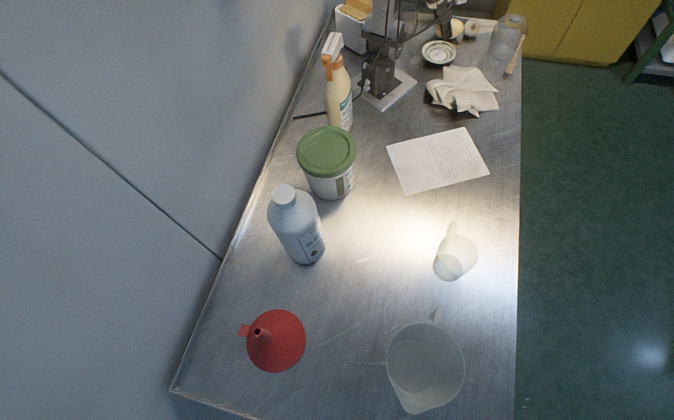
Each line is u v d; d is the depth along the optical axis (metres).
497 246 0.692
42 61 0.316
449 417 0.559
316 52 1.010
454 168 0.788
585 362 1.285
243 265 0.715
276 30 0.780
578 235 1.526
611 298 1.387
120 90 0.407
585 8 1.719
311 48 1.029
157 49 0.451
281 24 0.799
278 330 0.590
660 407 1.193
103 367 0.461
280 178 0.812
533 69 2.034
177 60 0.491
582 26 1.798
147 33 0.429
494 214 0.726
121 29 0.392
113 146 0.413
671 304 1.356
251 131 0.759
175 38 0.478
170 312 0.590
